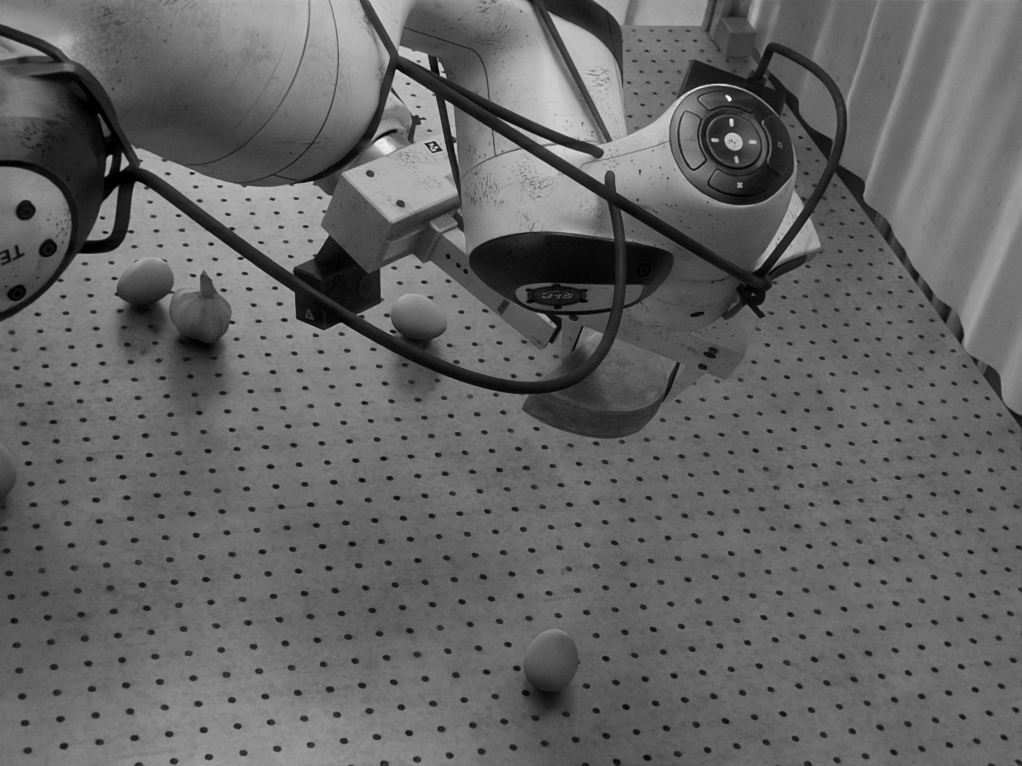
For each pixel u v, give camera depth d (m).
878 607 1.545
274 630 1.415
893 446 1.719
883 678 1.486
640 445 1.660
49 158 0.661
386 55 0.822
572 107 0.974
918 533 1.627
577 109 0.975
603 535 1.559
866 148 2.074
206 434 1.577
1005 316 1.811
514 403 1.677
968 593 1.576
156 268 1.681
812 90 2.154
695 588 1.527
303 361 1.675
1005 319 1.812
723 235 0.958
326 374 1.666
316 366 1.673
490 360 1.721
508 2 0.962
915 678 1.487
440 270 1.821
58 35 0.700
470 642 1.438
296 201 1.874
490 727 1.375
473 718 1.379
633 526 1.574
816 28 2.160
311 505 1.535
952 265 1.899
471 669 1.417
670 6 3.045
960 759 1.426
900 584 1.571
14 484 1.493
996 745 1.444
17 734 1.300
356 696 1.377
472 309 1.779
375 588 1.467
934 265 1.930
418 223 1.296
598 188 0.845
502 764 1.349
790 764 1.394
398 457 1.594
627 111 2.126
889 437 1.728
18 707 1.318
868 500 1.651
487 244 0.969
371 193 1.273
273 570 1.465
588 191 0.952
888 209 2.027
